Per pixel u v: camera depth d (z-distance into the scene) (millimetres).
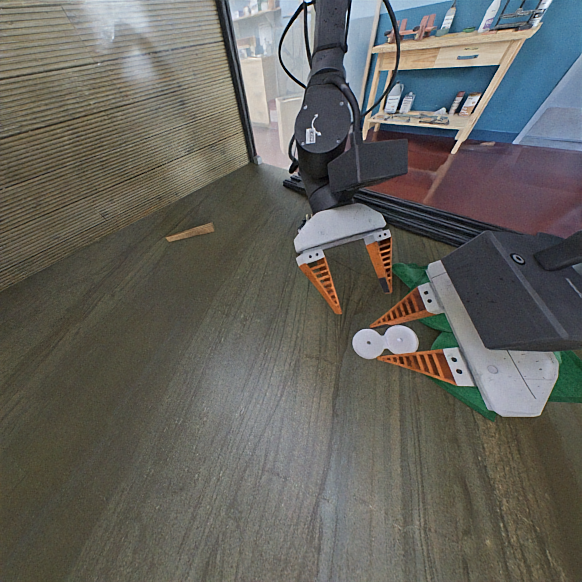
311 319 367
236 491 237
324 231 236
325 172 222
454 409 261
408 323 341
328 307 378
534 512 202
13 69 380
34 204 487
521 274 93
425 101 2361
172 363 345
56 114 442
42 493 257
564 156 1848
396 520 210
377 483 228
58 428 302
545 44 1668
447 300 183
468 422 252
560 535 192
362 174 168
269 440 264
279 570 199
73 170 505
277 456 253
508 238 107
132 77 496
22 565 220
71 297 477
